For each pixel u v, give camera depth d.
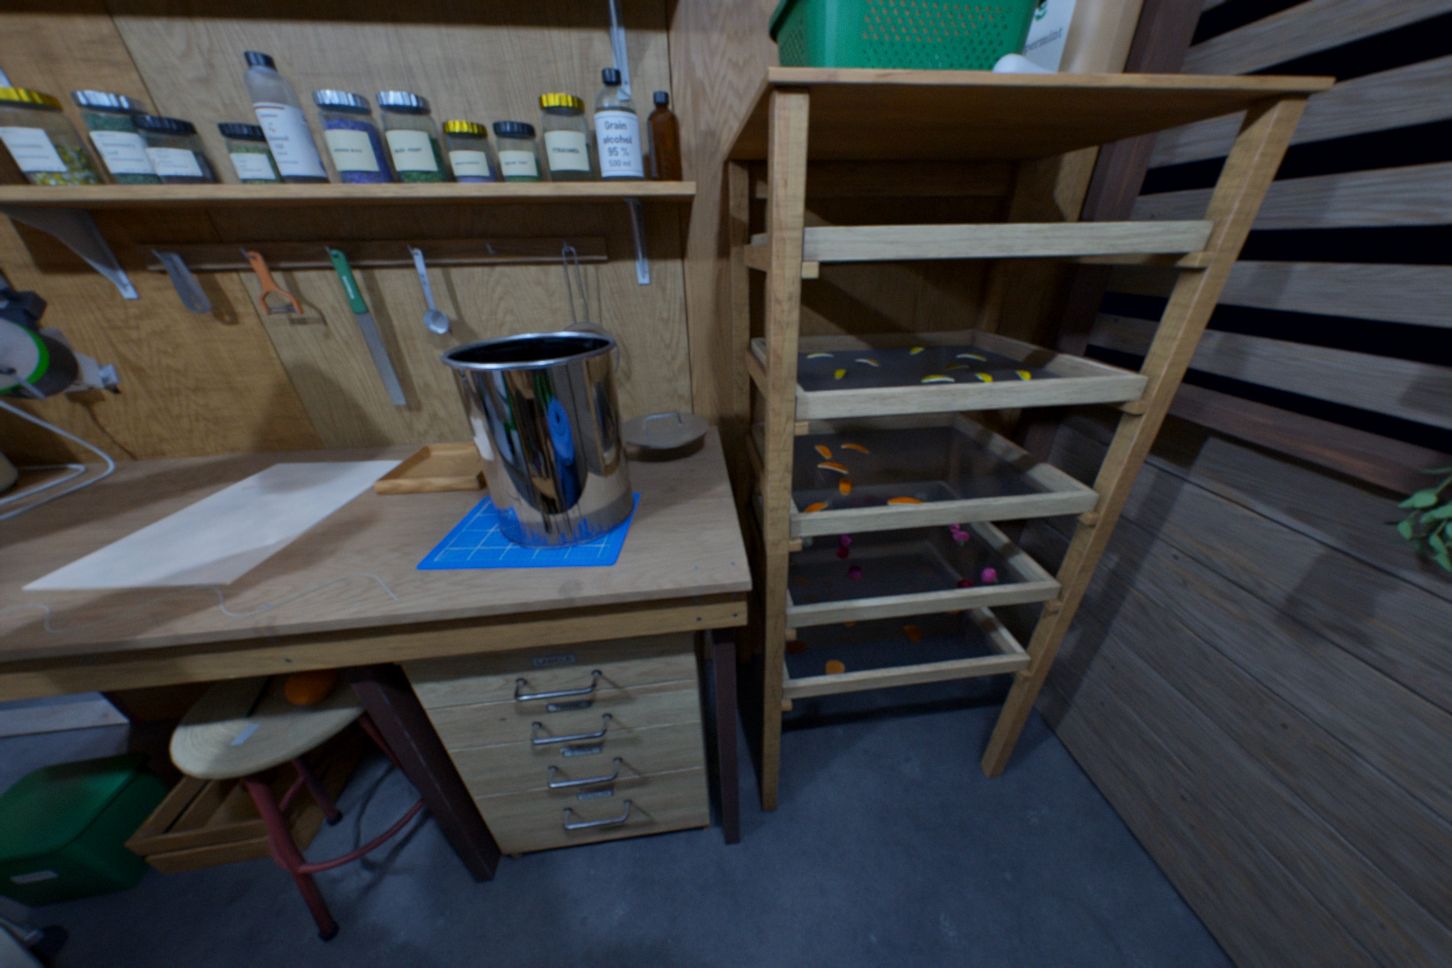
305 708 0.821
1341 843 0.721
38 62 0.738
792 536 0.771
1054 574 1.266
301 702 0.802
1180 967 0.896
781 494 0.713
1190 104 0.574
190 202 0.757
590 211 0.924
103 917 0.994
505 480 0.649
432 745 0.846
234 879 1.050
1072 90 0.510
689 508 0.807
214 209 0.851
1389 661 0.656
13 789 1.007
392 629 0.622
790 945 0.934
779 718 0.981
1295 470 0.744
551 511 0.670
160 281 0.893
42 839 0.919
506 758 0.867
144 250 0.854
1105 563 1.104
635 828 1.038
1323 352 0.701
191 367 0.970
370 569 0.668
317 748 1.282
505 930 0.963
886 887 1.016
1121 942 0.929
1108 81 0.499
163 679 0.615
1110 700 1.118
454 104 0.823
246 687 0.863
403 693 0.776
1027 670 1.029
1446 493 0.544
